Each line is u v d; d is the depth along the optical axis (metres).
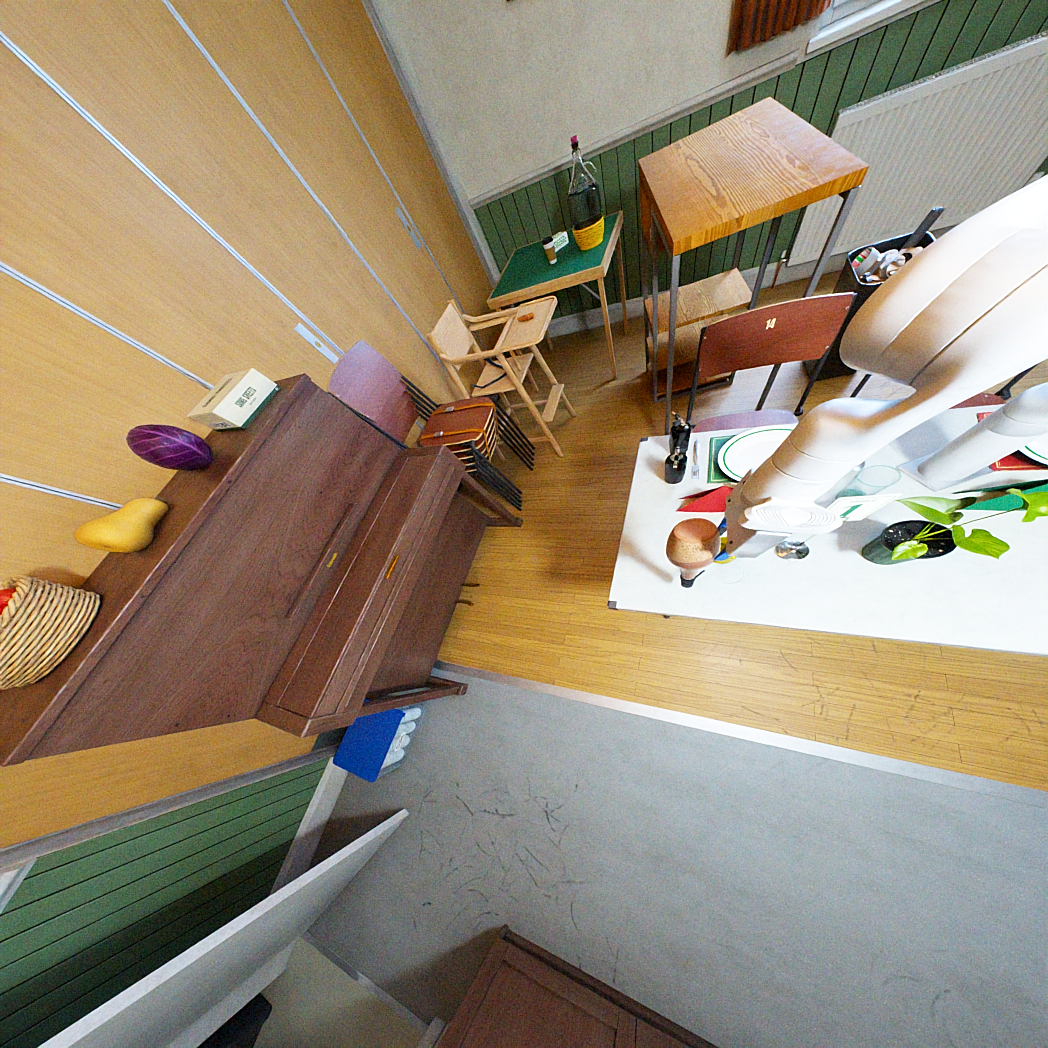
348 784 1.517
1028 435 0.476
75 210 0.731
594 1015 0.868
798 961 0.872
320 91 1.139
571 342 2.487
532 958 0.992
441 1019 1.056
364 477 1.109
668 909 0.995
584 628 1.469
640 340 2.225
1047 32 1.128
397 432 1.432
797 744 1.060
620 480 1.764
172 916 1.013
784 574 0.639
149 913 0.962
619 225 1.643
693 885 1.000
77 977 0.848
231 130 0.946
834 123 1.384
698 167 0.996
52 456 0.743
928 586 0.557
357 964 1.198
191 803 1.026
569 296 2.279
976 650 1.019
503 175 1.714
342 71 1.195
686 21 1.222
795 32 1.212
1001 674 0.979
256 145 1.001
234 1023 1.158
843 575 0.605
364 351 1.189
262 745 1.231
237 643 0.833
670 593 0.696
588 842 1.130
